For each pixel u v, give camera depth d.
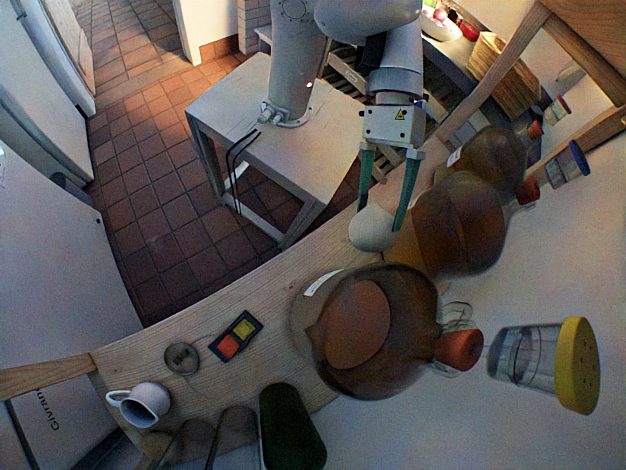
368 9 0.174
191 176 1.176
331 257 0.419
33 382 0.127
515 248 0.251
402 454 0.090
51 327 0.336
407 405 0.169
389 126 0.258
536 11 0.133
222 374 0.316
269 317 0.368
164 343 0.335
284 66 0.377
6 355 0.154
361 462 0.109
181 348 0.333
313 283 0.328
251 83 0.567
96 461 0.176
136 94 1.456
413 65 0.218
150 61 1.631
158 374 0.305
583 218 0.100
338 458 0.134
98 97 1.454
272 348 0.342
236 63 1.602
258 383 0.310
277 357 0.334
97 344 0.466
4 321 0.200
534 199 0.136
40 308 0.338
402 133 0.239
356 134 0.504
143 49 1.724
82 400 0.251
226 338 0.325
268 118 0.502
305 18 0.278
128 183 1.146
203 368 0.319
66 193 0.758
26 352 0.208
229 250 1.015
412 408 0.156
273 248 1.025
